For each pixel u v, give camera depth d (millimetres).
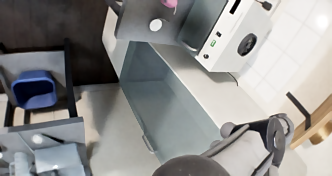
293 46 460
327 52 352
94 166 996
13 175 547
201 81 554
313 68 410
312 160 412
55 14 866
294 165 400
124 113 1500
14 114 920
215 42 449
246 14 357
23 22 739
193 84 514
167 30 535
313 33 381
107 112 1421
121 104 1570
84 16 1019
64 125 548
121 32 447
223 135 98
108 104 1498
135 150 1248
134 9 409
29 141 484
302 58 438
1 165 452
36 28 840
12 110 930
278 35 504
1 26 629
